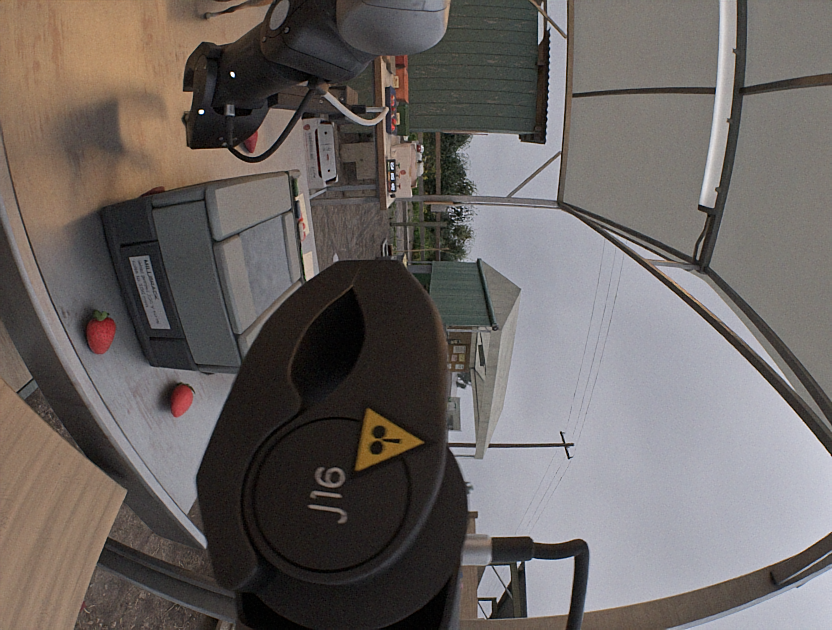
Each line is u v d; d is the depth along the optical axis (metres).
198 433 0.436
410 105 3.291
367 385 0.091
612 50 1.653
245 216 0.299
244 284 0.307
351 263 0.143
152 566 0.331
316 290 0.124
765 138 0.859
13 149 0.149
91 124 0.223
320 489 0.072
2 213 0.129
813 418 0.513
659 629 0.272
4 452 0.141
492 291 6.157
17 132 0.148
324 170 2.144
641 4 1.282
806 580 0.259
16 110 0.140
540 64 2.876
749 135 0.971
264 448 0.079
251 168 0.550
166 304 0.297
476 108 3.258
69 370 0.197
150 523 0.330
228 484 0.072
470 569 2.055
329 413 0.085
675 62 1.247
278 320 0.110
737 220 1.134
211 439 0.080
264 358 0.098
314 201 2.041
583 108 2.116
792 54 0.580
